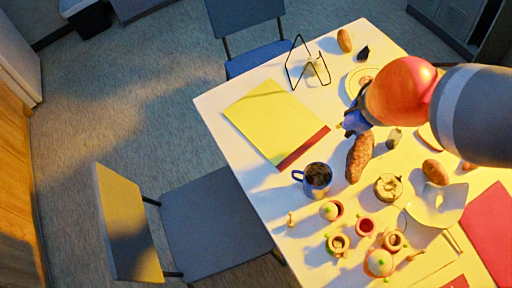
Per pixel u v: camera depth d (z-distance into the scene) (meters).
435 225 0.734
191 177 1.775
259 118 1.024
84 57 2.496
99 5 2.430
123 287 1.480
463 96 0.328
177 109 2.046
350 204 0.845
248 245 1.095
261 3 1.421
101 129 2.047
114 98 2.181
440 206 0.798
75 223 1.701
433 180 0.814
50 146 2.034
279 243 0.815
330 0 2.461
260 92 1.079
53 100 2.277
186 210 1.194
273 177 0.918
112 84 2.261
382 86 0.519
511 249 0.687
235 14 1.414
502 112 0.285
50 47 2.681
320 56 1.124
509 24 1.380
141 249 0.902
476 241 0.722
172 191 1.243
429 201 0.802
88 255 1.590
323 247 0.794
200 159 1.829
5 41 1.919
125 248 0.823
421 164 0.873
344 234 0.804
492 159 0.310
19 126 1.913
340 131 0.969
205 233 1.137
